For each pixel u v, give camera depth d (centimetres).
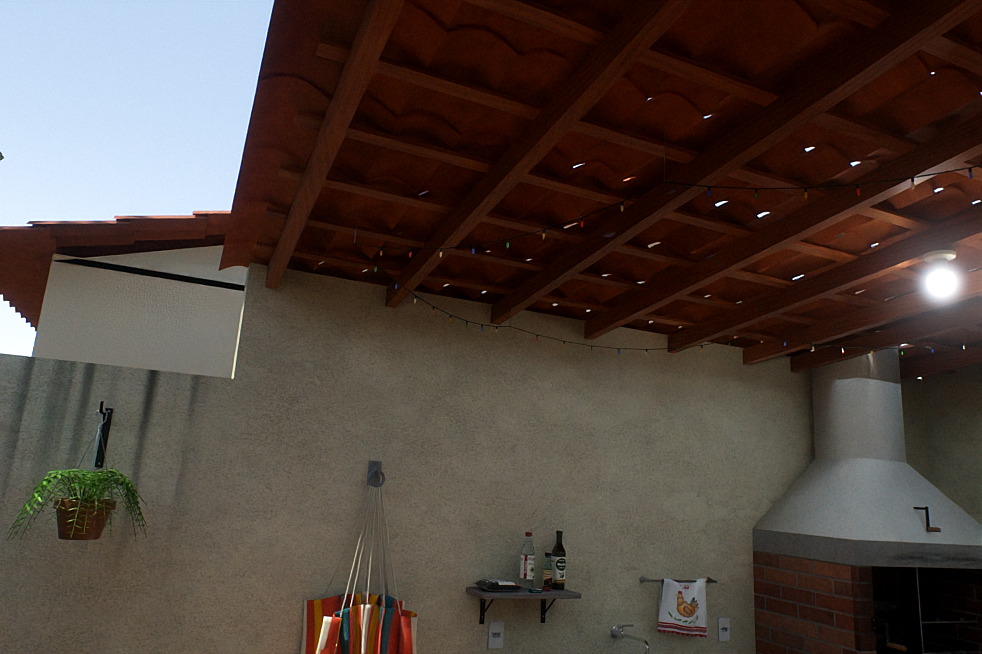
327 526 302.8
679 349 389.0
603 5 168.2
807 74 189.0
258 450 296.8
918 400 473.8
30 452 263.9
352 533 303.4
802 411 428.8
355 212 271.3
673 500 378.6
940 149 204.0
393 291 320.7
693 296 336.3
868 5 158.2
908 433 464.0
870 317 342.1
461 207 249.4
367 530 309.4
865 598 334.7
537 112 198.3
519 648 328.4
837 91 173.1
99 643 262.3
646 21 152.9
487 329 351.0
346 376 317.7
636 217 244.7
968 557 368.5
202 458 287.4
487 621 324.4
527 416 351.6
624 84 194.7
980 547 373.7
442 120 214.5
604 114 207.1
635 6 158.2
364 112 210.6
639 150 225.0
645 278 332.1
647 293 326.4
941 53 172.7
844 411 401.0
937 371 421.7
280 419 302.6
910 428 465.6
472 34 177.6
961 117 207.6
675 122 209.2
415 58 184.4
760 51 179.7
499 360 350.7
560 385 362.5
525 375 355.2
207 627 277.5
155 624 270.6
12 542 256.9
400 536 314.9
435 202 251.9
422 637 311.0
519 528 339.1
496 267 319.1
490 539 332.0
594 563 352.3
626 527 363.6
